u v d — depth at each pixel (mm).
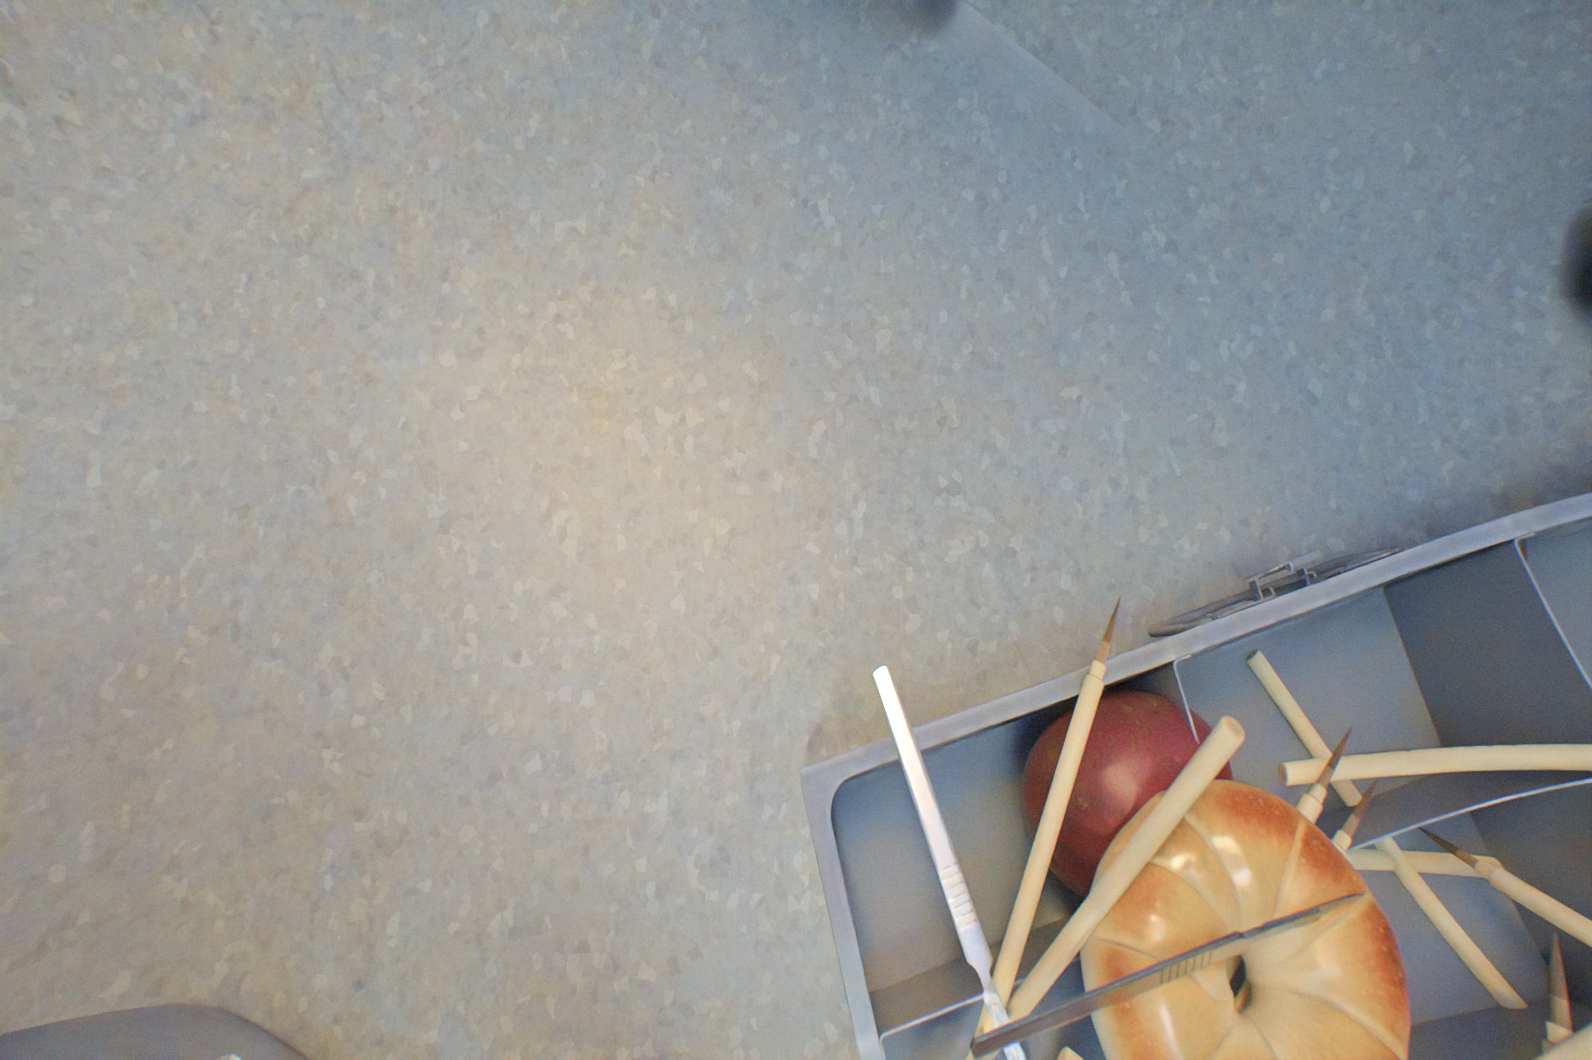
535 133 452
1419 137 468
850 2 470
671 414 431
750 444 430
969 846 399
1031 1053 382
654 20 464
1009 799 404
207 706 402
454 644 410
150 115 446
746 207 450
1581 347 451
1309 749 408
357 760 400
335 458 422
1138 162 461
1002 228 452
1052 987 388
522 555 418
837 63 464
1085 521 429
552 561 418
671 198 449
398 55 456
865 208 452
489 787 400
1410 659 419
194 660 405
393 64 456
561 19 463
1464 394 446
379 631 410
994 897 395
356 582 413
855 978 317
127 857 391
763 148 455
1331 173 464
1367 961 278
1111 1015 283
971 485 430
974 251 450
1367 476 438
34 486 415
